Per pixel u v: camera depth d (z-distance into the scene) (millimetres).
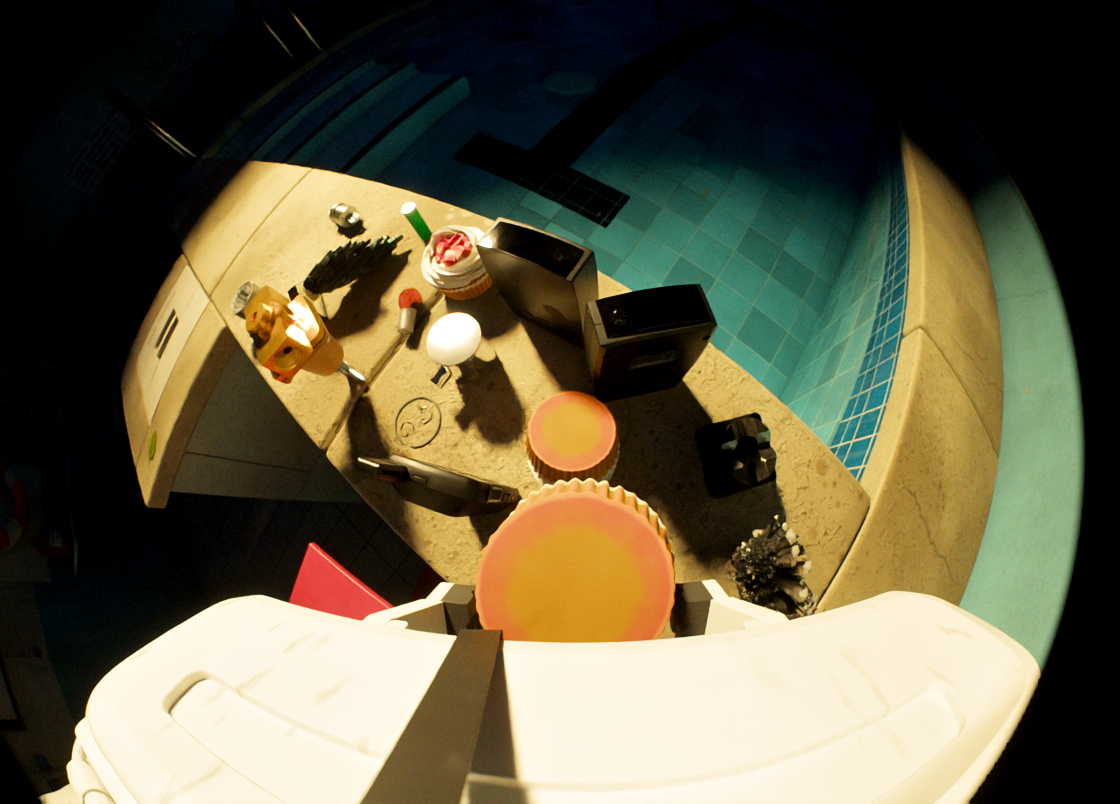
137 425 469
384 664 61
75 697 343
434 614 105
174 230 611
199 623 62
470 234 274
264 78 1712
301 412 342
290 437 725
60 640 438
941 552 164
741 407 250
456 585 120
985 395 146
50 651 349
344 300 350
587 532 94
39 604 413
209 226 514
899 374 229
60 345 1230
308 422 338
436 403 307
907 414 200
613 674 55
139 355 518
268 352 209
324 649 63
